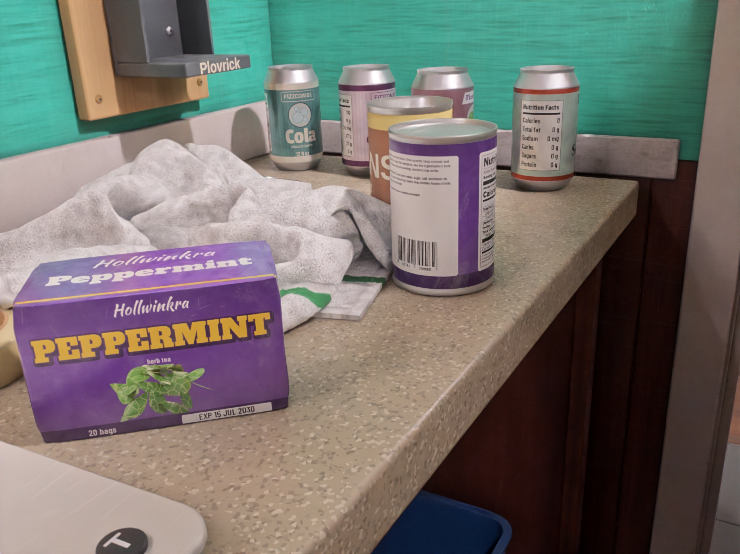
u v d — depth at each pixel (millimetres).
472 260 502
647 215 824
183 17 806
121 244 559
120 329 342
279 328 360
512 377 918
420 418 365
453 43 869
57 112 726
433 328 461
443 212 485
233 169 724
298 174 879
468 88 755
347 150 849
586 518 999
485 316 475
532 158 744
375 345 442
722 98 735
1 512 281
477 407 430
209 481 323
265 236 506
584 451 905
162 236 601
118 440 356
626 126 802
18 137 693
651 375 884
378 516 332
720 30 716
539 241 611
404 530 1064
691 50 746
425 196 484
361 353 433
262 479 323
